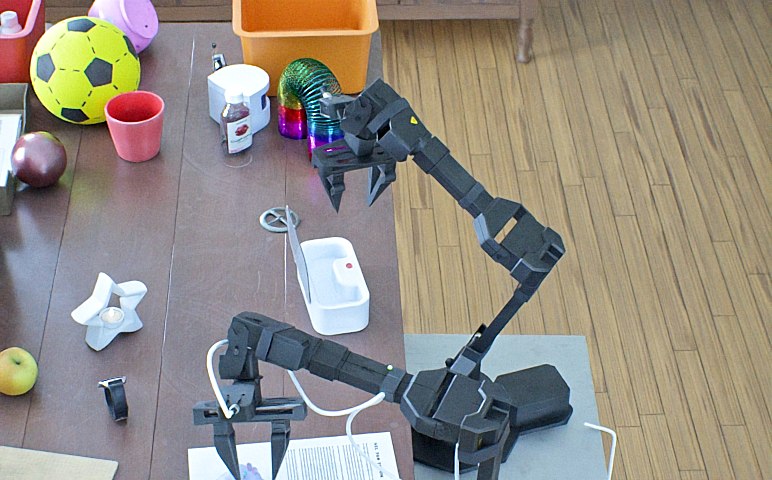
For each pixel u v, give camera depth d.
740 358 3.716
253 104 3.013
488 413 2.112
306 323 2.620
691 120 4.501
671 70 4.710
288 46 3.077
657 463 3.445
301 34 3.051
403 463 2.374
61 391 2.484
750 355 3.725
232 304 2.655
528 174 4.283
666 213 4.155
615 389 3.626
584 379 2.810
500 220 2.405
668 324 3.807
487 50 4.782
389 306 2.657
